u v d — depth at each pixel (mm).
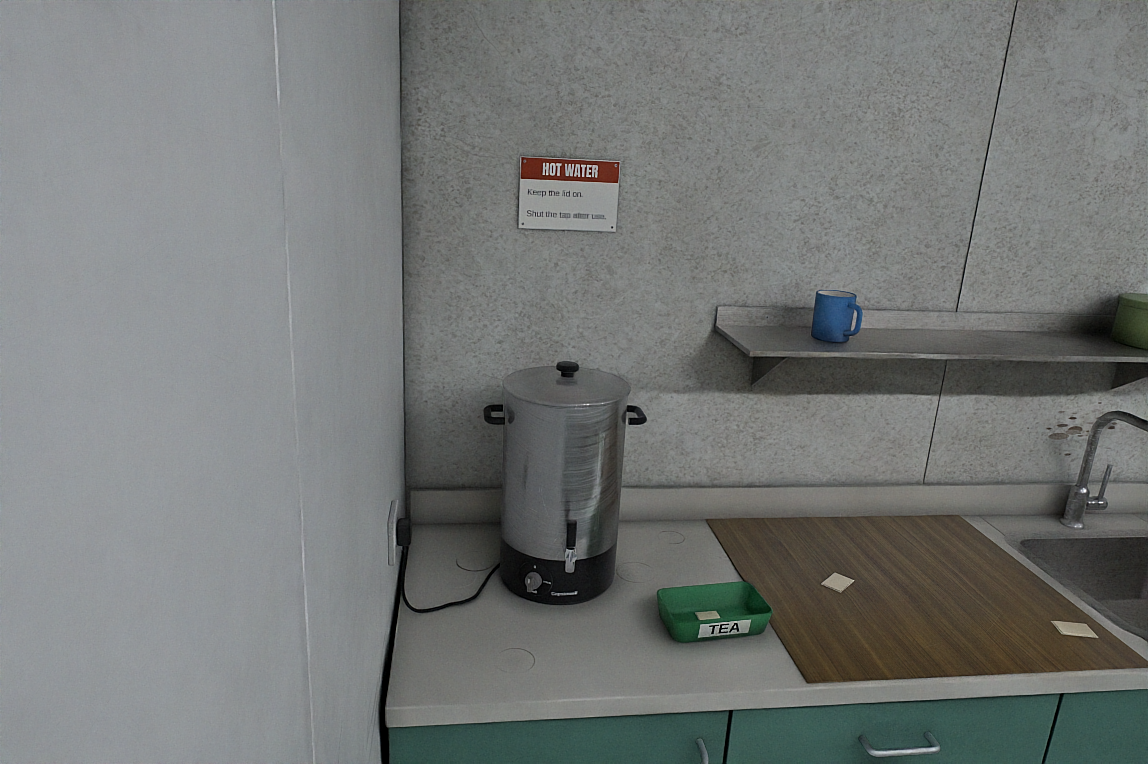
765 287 1703
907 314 1757
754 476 1835
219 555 399
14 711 216
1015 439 1899
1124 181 1741
